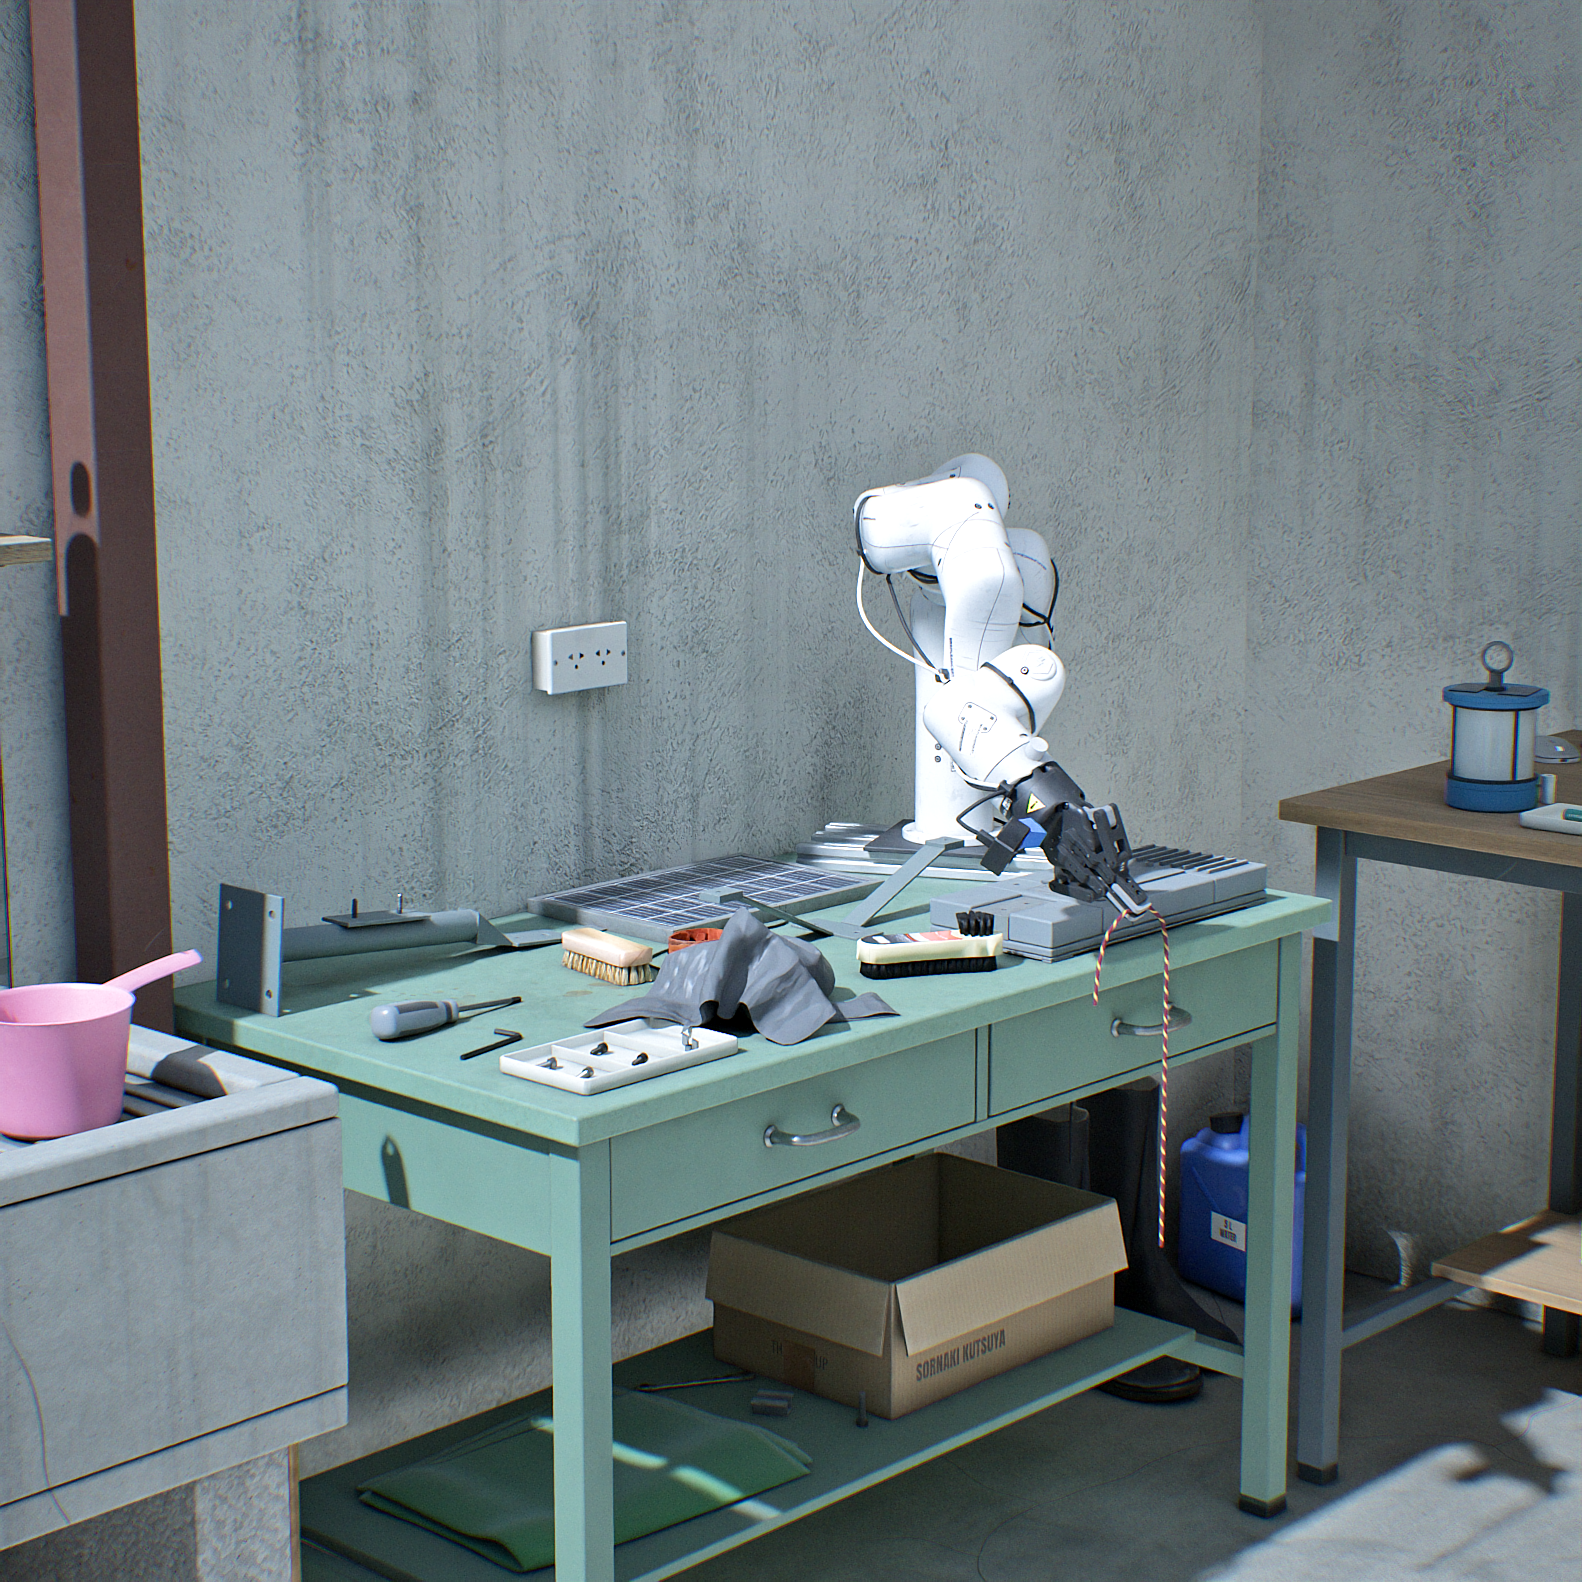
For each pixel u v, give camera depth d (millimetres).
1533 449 4172
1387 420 4320
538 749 3529
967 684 3095
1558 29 4065
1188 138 4279
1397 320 4288
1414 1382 4128
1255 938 3481
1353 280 4327
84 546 2962
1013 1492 3774
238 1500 2699
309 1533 3187
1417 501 4305
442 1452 3358
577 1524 2843
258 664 3223
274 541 3219
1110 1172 4254
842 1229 3788
